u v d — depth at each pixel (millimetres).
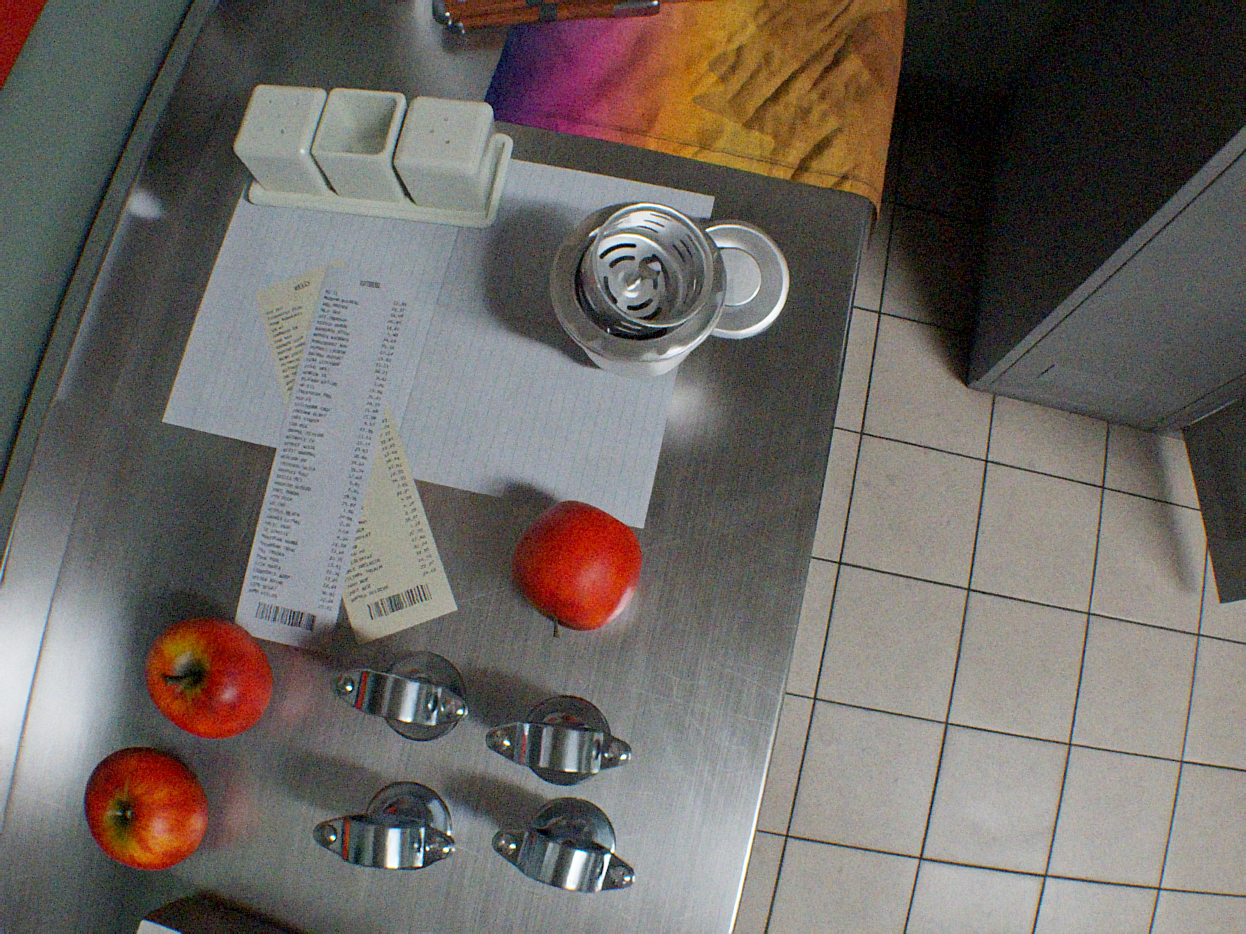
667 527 541
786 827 1317
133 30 525
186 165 577
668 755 513
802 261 578
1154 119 892
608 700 520
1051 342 1210
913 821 1318
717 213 585
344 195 578
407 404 556
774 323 569
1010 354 1279
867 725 1349
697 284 481
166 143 547
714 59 610
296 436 550
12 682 494
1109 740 1343
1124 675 1365
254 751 511
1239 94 714
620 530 483
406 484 545
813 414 557
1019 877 1298
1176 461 1441
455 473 547
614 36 613
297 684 520
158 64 564
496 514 542
